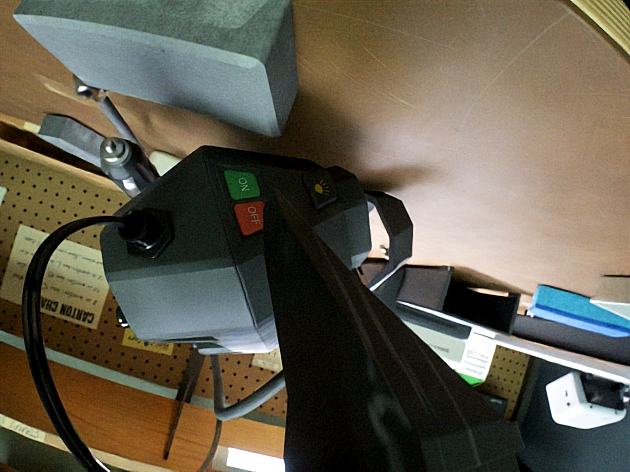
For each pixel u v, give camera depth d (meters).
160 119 0.242
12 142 0.457
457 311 0.544
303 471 0.083
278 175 0.140
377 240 0.420
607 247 0.187
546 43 0.078
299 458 0.086
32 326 0.078
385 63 0.110
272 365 0.713
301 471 0.084
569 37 0.073
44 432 0.401
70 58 0.121
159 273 0.123
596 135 0.103
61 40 0.107
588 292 0.305
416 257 0.444
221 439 0.569
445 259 0.393
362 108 0.142
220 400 0.246
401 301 0.501
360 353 0.062
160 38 0.094
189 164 0.133
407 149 0.165
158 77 0.117
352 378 0.065
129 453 0.436
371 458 0.059
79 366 0.669
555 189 0.148
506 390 0.857
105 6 0.095
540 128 0.112
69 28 0.098
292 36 0.109
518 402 0.858
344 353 0.067
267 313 0.133
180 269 0.122
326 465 0.073
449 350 0.545
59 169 0.564
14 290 0.607
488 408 0.059
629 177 0.115
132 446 0.455
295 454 0.088
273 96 0.112
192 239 0.123
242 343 0.189
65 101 0.269
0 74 0.242
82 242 0.642
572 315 0.324
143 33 0.094
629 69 0.072
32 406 0.440
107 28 0.095
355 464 0.064
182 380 0.661
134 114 0.249
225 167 0.133
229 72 0.099
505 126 0.119
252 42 0.092
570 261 0.238
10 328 0.603
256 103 0.114
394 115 0.139
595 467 0.707
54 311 0.625
